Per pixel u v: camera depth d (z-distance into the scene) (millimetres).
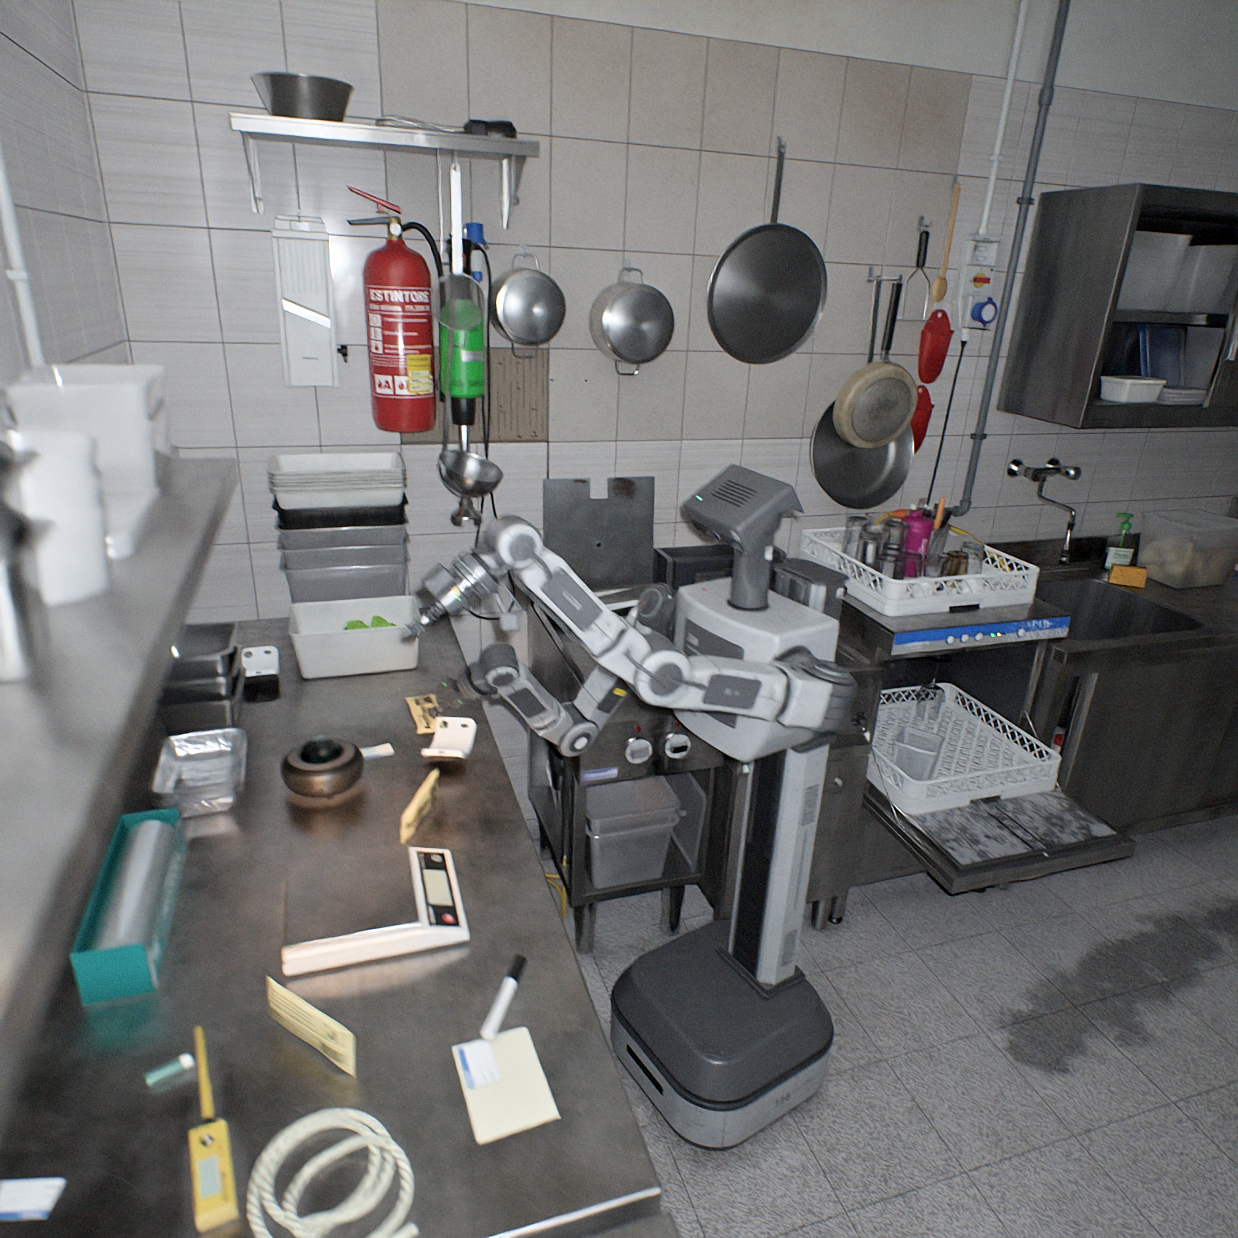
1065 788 2626
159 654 685
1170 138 2666
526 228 2181
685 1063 1826
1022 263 2667
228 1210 861
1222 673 2656
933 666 2867
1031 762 2391
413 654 2052
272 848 1420
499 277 2199
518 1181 917
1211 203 2377
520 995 1153
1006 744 2574
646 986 1979
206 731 1635
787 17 2187
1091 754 2603
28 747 530
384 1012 1117
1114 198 2353
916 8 2279
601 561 2512
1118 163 2642
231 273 2016
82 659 648
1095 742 2588
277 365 2119
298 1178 900
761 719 1537
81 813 470
